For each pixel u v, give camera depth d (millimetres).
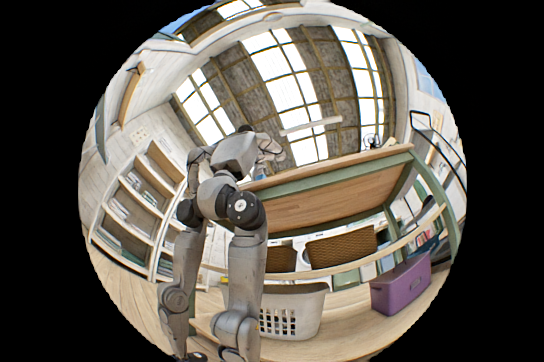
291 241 2258
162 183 1005
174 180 1510
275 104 1662
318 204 645
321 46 675
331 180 415
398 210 1674
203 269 1550
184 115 1509
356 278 1096
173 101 1309
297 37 604
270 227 902
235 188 353
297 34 545
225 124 1916
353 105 1433
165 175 1361
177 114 1563
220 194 288
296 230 925
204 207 281
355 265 204
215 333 66
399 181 443
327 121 1608
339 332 134
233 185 343
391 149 322
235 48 779
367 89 1073
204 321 218
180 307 114
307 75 1201
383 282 204
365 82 979
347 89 1229
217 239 2202
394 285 140
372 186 518
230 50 793
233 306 147
